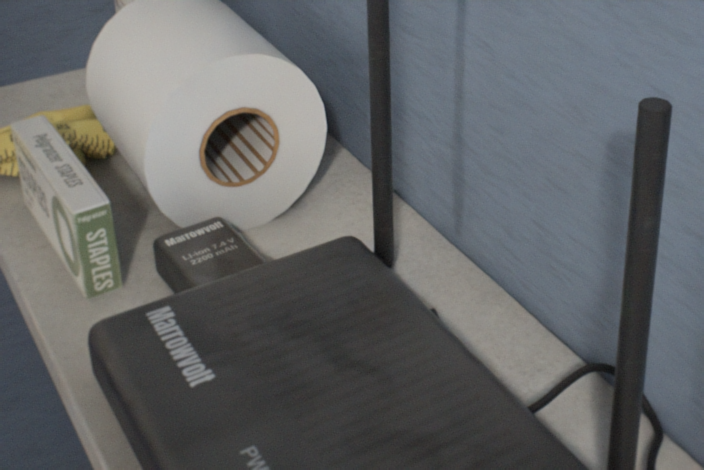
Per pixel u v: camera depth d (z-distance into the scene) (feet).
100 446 1.418
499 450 1.270
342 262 1.602
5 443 3.181
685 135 1.292
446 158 1.808
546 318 1.655
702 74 1.243
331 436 1.287
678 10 1.253
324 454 1.261
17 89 2.348
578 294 1.565
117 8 2.351
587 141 1.461
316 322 1.477
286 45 2.291
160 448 1.272
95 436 1.434
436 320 1.488
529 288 1.677
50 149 1.790
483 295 1.717
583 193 1.497
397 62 1.878
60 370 1.549
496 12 1.578
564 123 1.497
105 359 1.419
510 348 1.604
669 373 1.425
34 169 1.785
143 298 1.699
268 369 1.391
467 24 1.654
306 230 1.875
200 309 1.499
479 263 1.794
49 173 1.721
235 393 1.350
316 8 2.116
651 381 1.463
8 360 3.089
